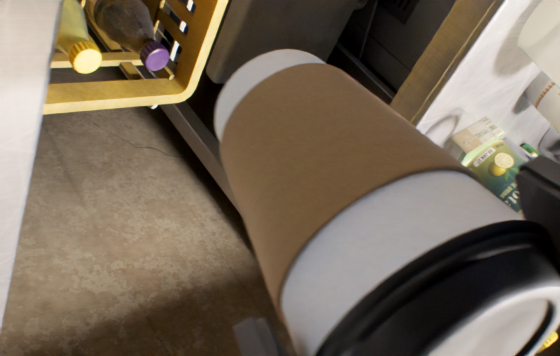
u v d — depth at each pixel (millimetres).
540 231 117
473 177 135
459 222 111
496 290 103
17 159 220
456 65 541
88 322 621
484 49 542
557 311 123
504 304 103
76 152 807
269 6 882
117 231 733
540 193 124
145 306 667
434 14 1283
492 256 106
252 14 872
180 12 730
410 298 104
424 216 113
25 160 223
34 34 186
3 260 258
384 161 125
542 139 948
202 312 695
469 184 125
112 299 655
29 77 196
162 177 845
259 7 870
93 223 726
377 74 1498
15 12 176
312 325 117
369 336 106
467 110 635
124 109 927
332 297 113
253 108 155
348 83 157
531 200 129
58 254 669
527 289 105
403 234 111
